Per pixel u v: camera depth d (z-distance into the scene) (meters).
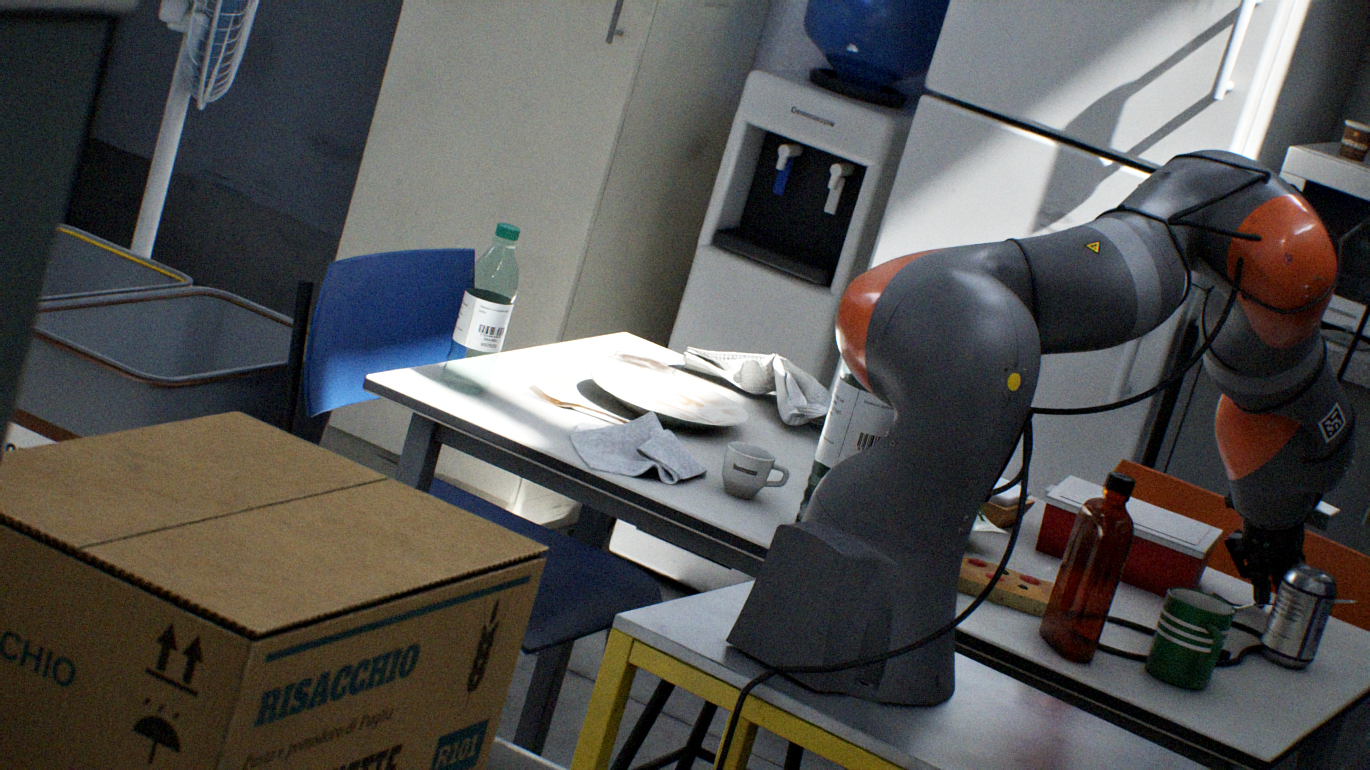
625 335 4.434
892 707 3.214
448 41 5.777
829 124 5.639
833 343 5.714
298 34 6.817
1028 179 5.198
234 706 2.031
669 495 3.696
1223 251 3.379
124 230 7.070
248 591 2.085
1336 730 3.970
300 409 4.337
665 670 3.227
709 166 6.052
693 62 5.819
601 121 5.653
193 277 7.000
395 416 5.907
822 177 5.773
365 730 2.207
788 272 5.716
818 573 3.180
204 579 2.083
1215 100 5.045
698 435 4.007
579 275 5.726
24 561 2.095
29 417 4.090
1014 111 5.197
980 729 3.227
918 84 5.911
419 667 2.247
